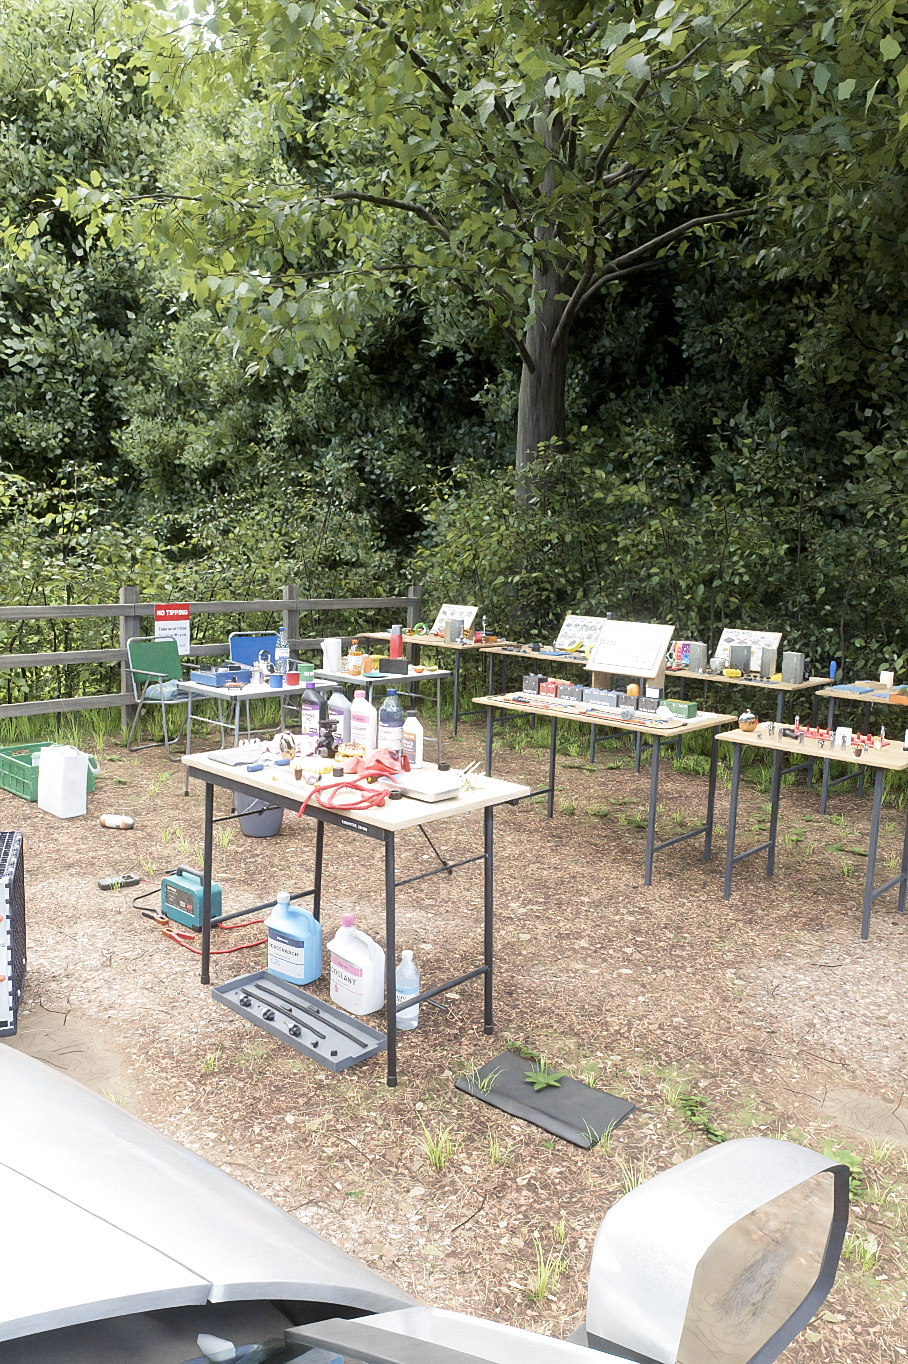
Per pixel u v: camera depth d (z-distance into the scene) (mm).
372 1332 668
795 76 6258
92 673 8213
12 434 19119
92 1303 667
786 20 6391
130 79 19053
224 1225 788
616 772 6832
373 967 3175
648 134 7020
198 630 9047
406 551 15429
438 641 8159
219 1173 932
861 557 7276
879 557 7525
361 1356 627
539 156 7440
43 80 18517
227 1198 851
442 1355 600
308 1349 677
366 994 3170
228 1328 736
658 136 6585
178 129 19602
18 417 18260
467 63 7569
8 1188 805
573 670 8501
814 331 9337
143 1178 852
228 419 15694
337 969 3233
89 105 17406
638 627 5131
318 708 3531
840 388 9726
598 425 12433
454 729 7994
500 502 9769
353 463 14397
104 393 19597
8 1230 741
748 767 6998
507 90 5345
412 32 7140
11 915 2935
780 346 10623
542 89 5190
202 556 19435
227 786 3111
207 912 3331
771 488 10517
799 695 8095
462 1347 619
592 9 6907
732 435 11370
